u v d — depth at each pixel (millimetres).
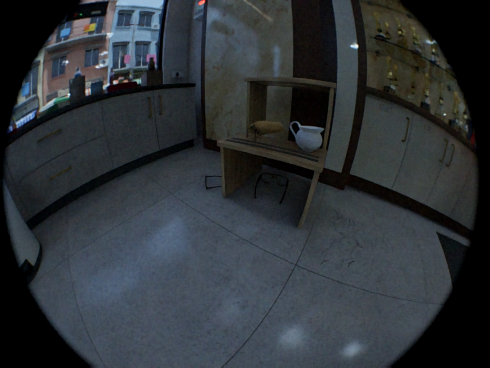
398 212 511
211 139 1161
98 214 491
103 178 714
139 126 797
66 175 445
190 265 373
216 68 857
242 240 465
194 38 1148
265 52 639
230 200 648
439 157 276
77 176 514
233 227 515
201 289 312
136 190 686
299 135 447
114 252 354
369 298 225
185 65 1341
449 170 229
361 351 98
